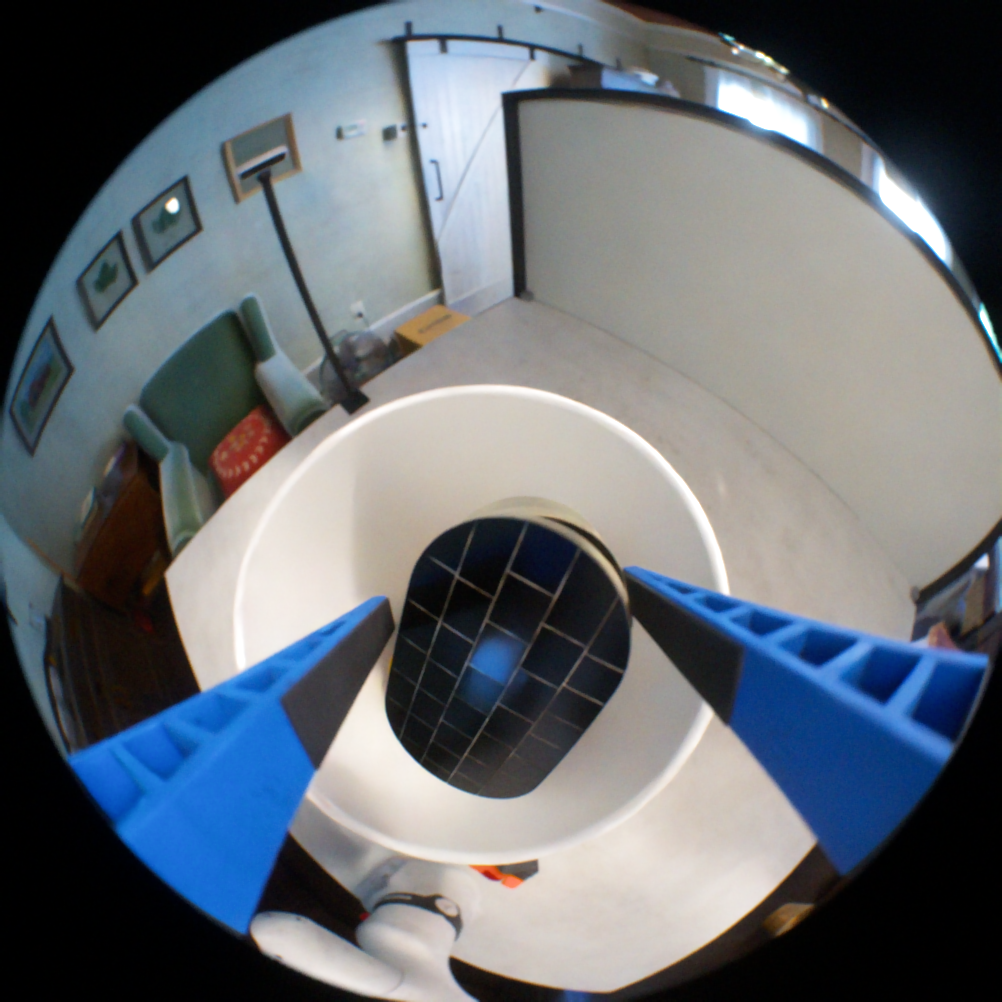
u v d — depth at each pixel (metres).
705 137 0.277
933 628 0.321
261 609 0.196
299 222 1.034
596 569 0.067
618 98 0.284
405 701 0.095
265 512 0.208
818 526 0.555
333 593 0.294
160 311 0.759
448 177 1.308
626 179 0.481
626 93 0.262
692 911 0.187
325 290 1.415
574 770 0.211
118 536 0.789
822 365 0.458
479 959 0.159
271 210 0.329
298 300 1.338
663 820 0.336
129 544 0.859
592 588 0.068
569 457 0.278
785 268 0.390
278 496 0.215
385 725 0.284
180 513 0.819
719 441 0.672
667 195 0.454
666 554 0.233
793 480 0.615
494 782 0.087
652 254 0.598
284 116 0.465
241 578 0.184
